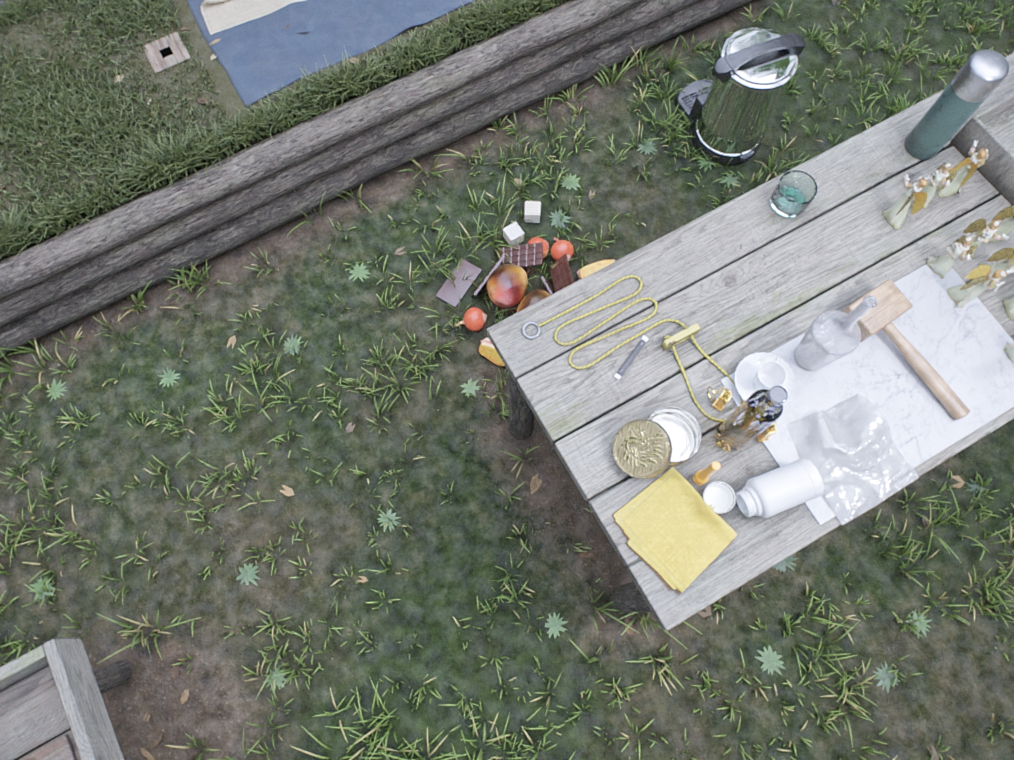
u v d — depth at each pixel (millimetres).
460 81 2276
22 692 1437
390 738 1965
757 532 1401
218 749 1962
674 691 1996
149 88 2196
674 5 2490
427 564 2108
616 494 1427
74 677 1406
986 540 2112
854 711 1950
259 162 2160
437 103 2343
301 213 2416
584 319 1543
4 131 2161
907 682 1997
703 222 1612
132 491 2183
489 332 1537
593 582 2088
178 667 2028
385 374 2290
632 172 2512
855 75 2629
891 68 2636
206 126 2160
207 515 2158
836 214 1615
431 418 2243
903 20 2703
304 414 2254
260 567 2110
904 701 1983
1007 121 1676
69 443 2231
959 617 2034
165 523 2152
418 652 2032
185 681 2016
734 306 1549
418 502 2163
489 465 2195
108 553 2127
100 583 2100
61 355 2321
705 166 2497
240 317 2357
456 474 2188
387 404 2259
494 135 2562
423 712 1984
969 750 1944
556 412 1480
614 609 1999
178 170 2126
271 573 2070
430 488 2176
